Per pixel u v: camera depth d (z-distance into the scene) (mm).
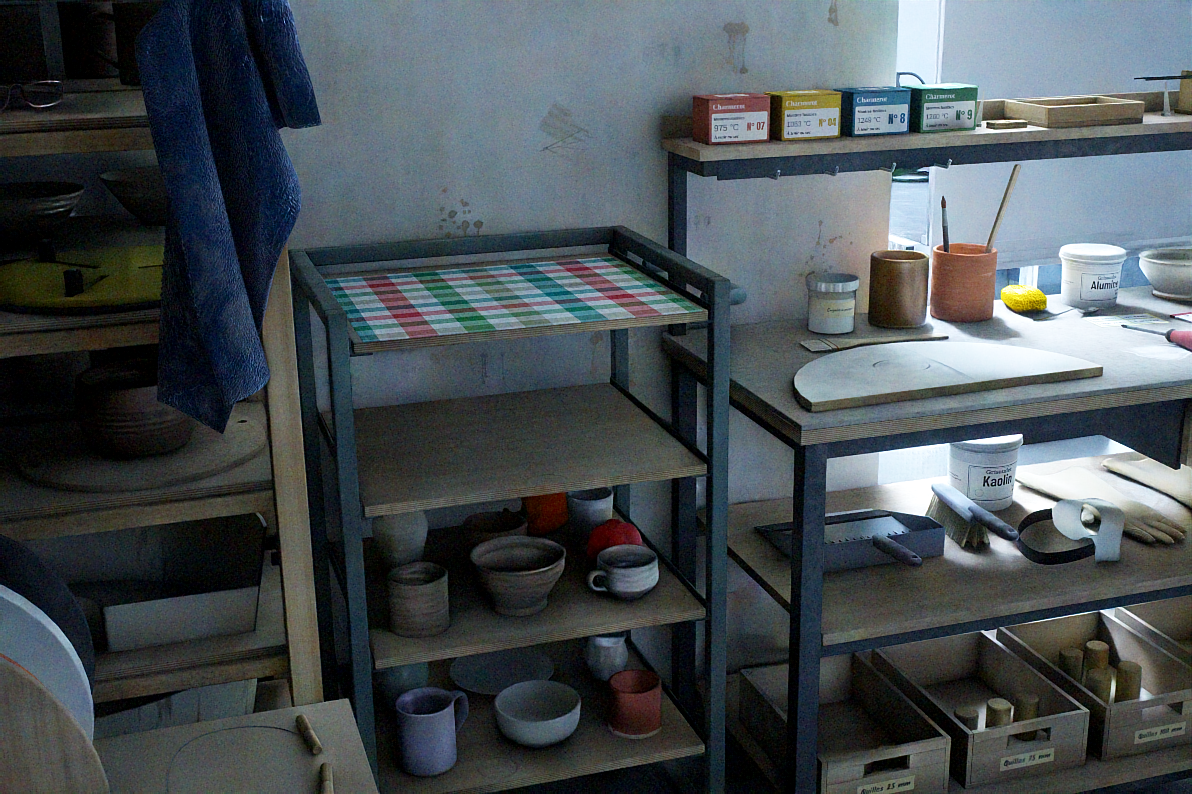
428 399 2407
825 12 2430
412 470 1995
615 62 2344
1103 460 2727
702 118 2276
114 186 1934
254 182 1333
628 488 2446
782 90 2446
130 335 1487
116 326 1481
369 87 2236
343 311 1789
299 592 1587
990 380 2102
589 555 2178
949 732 2335
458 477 1965
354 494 1850
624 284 2090
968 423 2047
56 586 1322
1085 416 2141
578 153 2368
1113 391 2109
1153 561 2319
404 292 2064
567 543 2303
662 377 2527
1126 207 3222
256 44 1354
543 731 2079
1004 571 2291
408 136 2275
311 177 2247
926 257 2448
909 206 3589
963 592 2218
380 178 2280
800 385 2090
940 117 2373
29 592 1316
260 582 1662
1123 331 2418
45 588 1320
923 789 2281
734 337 2424
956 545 2395
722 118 2258
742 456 2619
